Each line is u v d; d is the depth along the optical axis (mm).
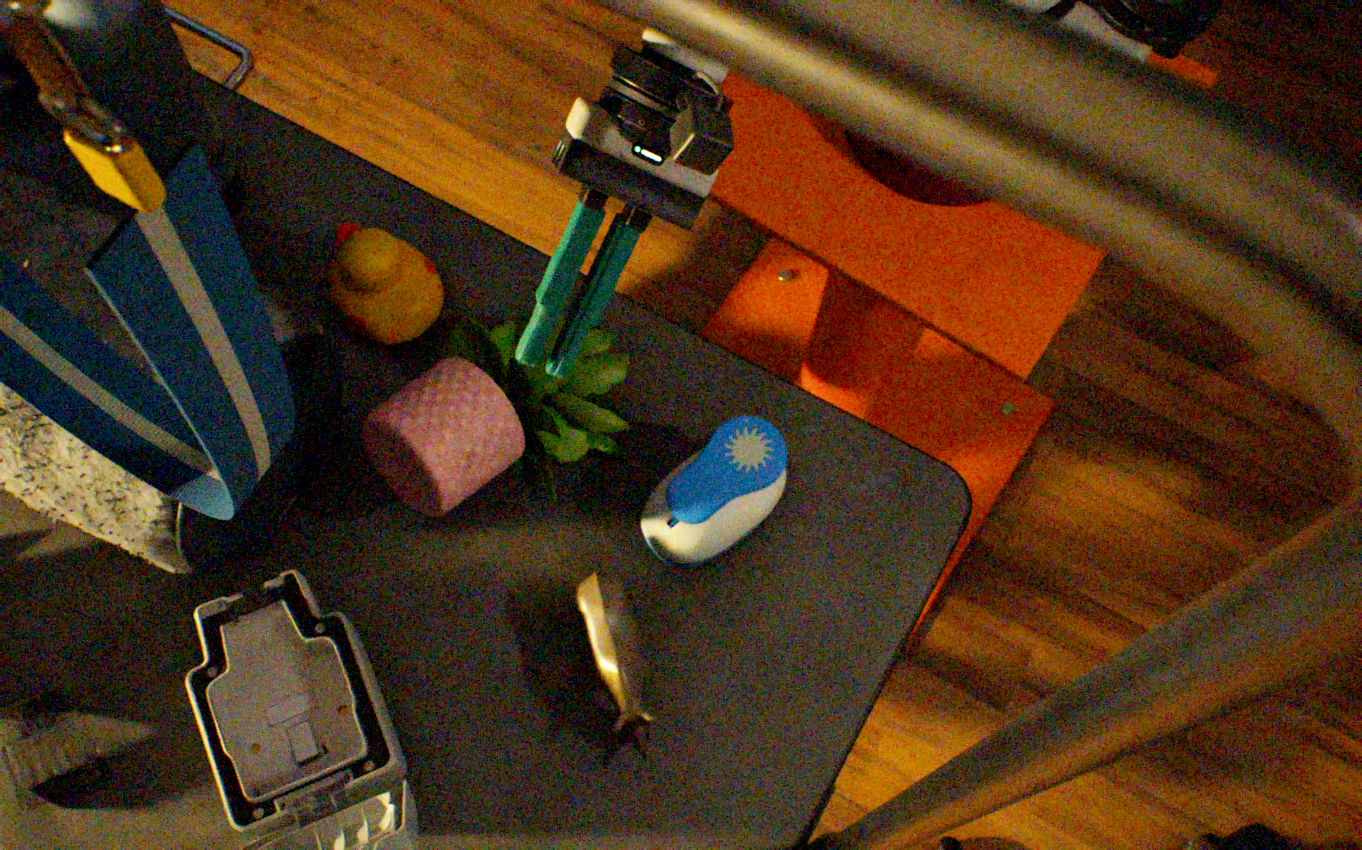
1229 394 1891
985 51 176
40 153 1095
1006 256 1082
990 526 1812
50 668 951
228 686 900
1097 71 175
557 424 926
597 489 1010
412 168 1976
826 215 1090
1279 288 175
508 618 973
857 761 1698
